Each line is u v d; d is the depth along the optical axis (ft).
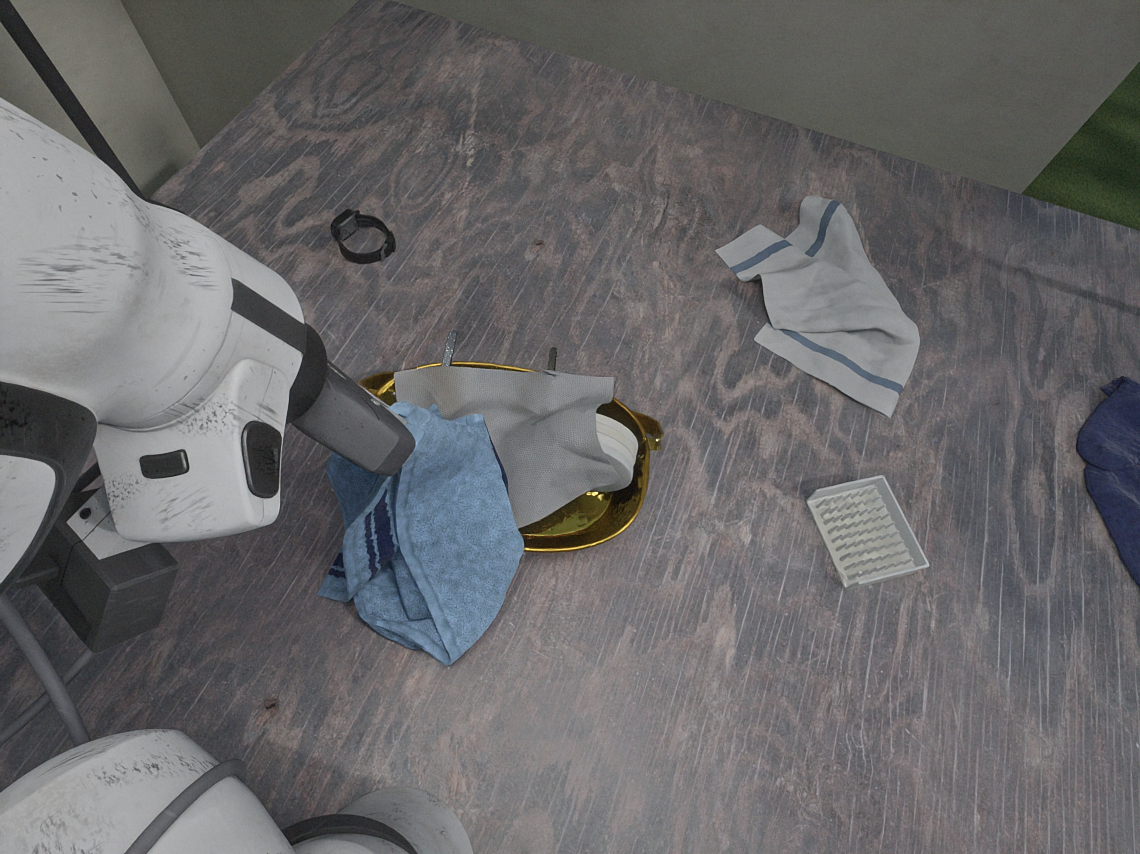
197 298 0.731
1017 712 2.008
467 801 1.792
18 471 0.599
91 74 4.933
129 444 0.817
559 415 1.992
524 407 2.233
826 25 3.228
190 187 2.842
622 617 2.066
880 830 1.827
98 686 1.868
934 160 3.582
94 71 4.946
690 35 3.523
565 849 1.754
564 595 2.087
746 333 2.660
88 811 0.717
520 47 3.510
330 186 2.904
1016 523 2.323
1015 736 1.973
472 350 2.525
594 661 1.995
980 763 1.929
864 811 1.847
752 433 2.430
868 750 1.926
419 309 2.604
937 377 2.617
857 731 1.949
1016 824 1.858
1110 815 1.886
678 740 1.903
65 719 0.889
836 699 1.989
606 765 1.859
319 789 1.782
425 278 2.684
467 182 2.976
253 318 0.807
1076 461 2.468
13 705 1.830
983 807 1.873
